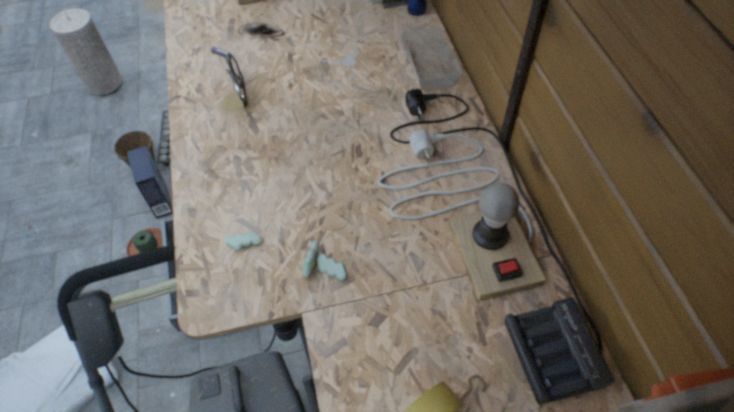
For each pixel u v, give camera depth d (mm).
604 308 834
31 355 1743
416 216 961
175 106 1143
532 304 867
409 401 787
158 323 1904
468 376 805
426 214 963
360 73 1184
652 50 611
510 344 831
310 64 1205
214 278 909
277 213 981
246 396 1434
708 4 521
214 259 930
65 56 2735
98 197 2225
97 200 2217
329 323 858
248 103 1141
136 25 2861
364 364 819
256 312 872
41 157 2358
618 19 658
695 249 610
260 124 1106
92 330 1037
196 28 1289
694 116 569
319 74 1186
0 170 2322
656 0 589
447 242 936
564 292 877
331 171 1032
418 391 795
